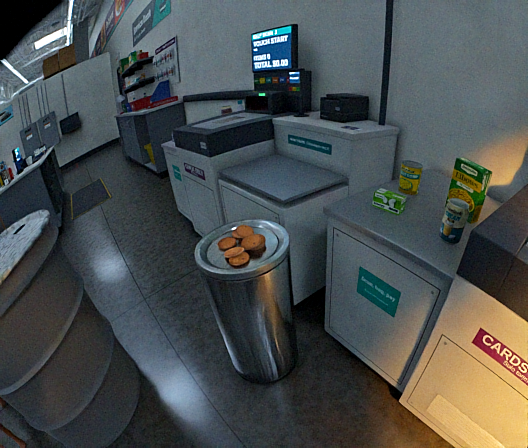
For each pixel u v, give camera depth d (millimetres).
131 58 2424
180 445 1041
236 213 1315
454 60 755
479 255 548
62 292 697
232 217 1370
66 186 3579
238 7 1146
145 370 1261
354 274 962
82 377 804
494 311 586
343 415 1158
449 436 955
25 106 2662
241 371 1208
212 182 1286
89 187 3165
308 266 1322
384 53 877
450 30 655
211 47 1604
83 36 3358
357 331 1131
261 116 1309
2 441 841
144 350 1337
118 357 1057
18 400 585
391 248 768
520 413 650
